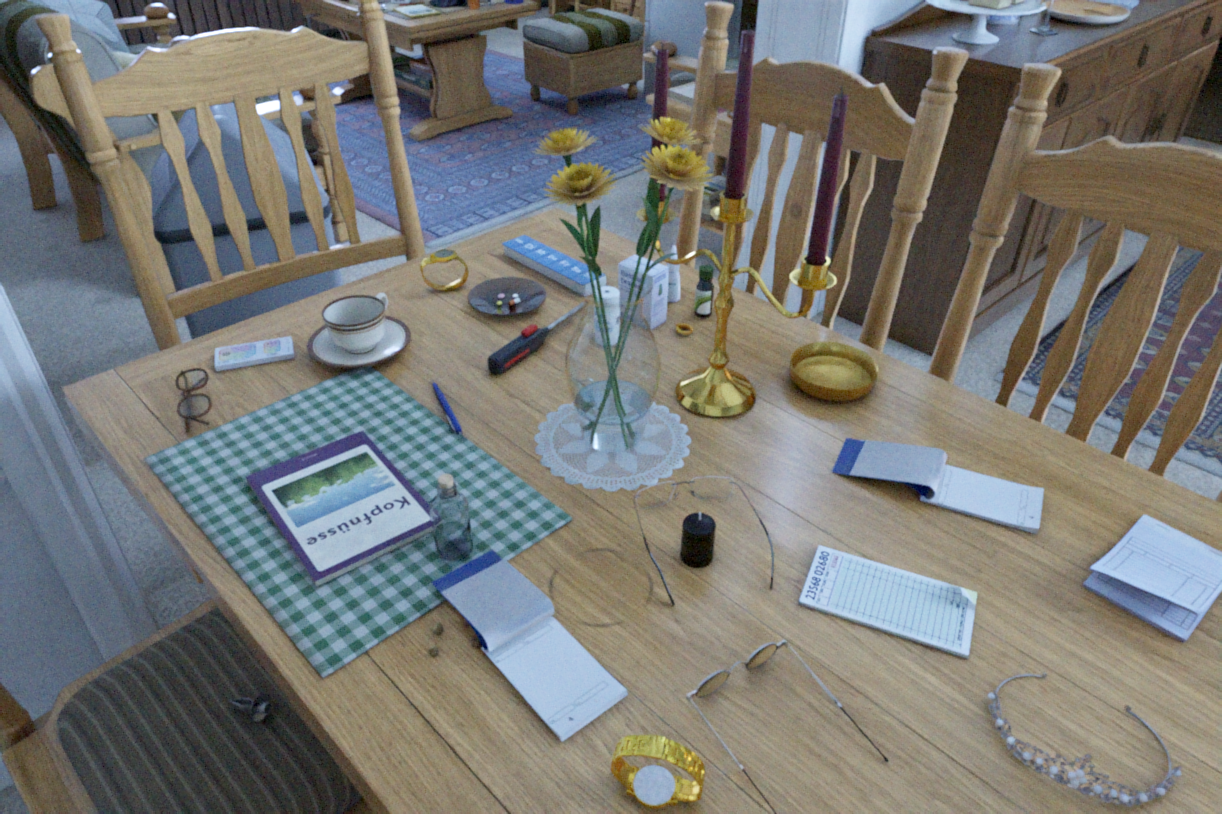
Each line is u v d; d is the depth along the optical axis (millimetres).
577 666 808
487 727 764
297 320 1335
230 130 1841
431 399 1166
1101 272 1177
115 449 1078
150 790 1001
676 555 933
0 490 1308
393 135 1737
